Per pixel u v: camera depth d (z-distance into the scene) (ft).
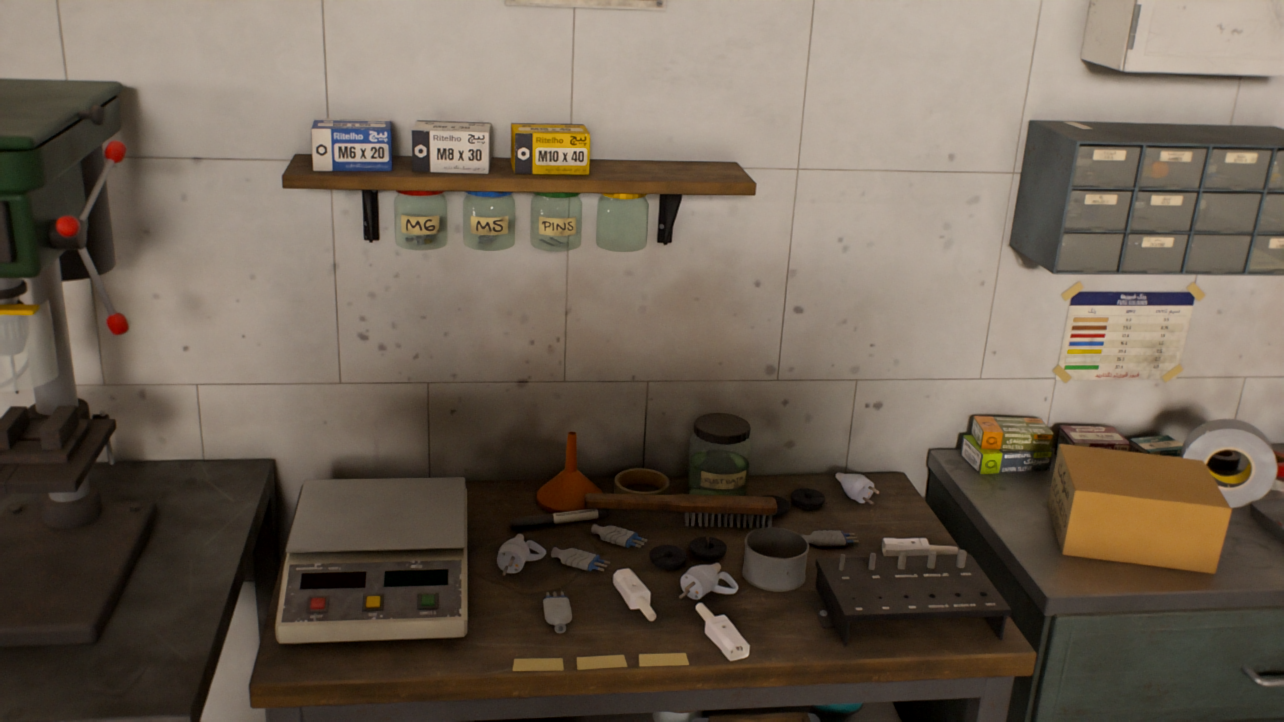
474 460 6.158
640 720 6.294
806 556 5.348
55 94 4.724
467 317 5.871
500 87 5.488
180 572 4.986
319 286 5.718
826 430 6.360
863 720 6.381
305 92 5.384
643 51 5.512
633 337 6.023
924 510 6.076
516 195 5.681
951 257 6.089
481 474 6.192
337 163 5.180
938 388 6.356
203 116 5.365
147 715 4.148
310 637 4.729
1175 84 5.906
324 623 4.720
